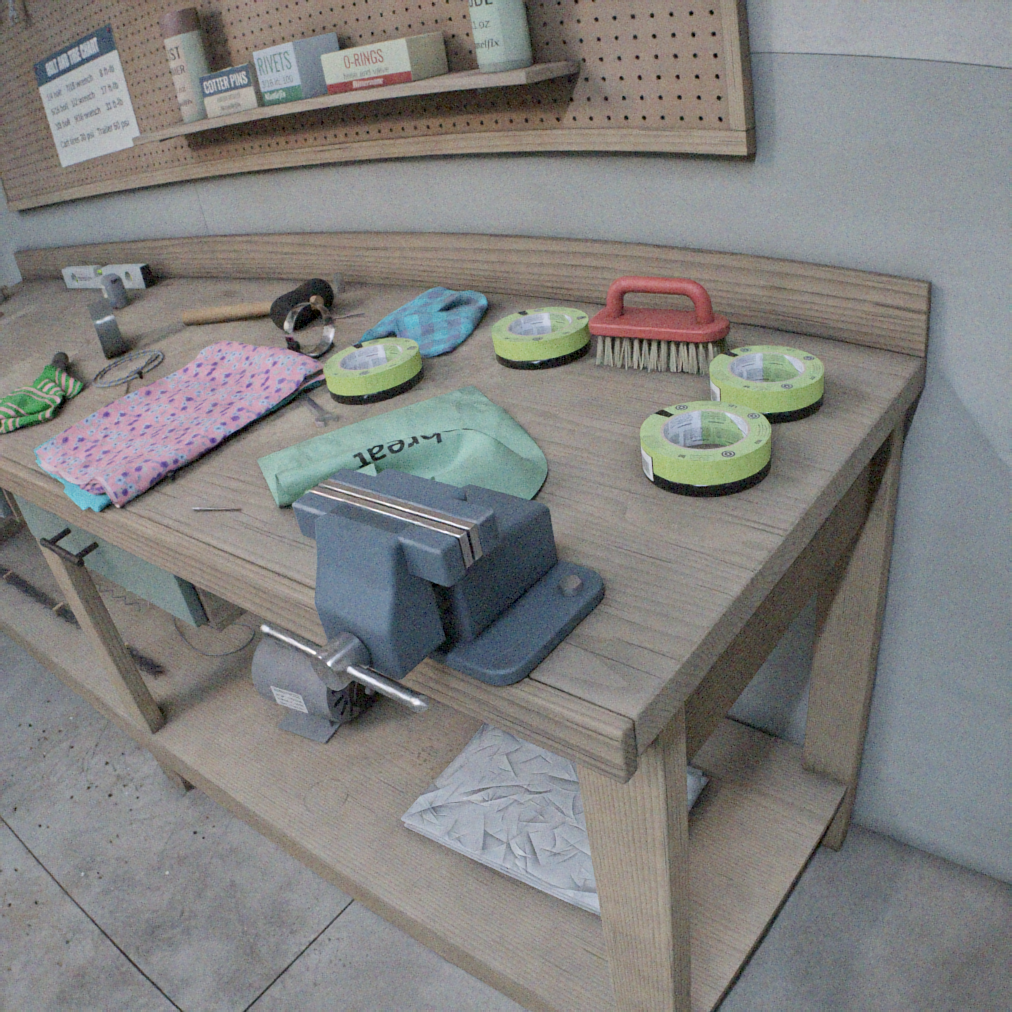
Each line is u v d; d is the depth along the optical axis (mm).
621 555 715
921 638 1204
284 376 1050
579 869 1291
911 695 1275
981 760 1258
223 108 1212
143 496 928
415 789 1491
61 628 2024
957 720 1246
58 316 1724
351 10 1070
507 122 1062
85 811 1781
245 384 1077
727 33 821
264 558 787
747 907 1231
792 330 1027
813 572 938
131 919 1548
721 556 697
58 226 1974
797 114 868
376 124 1184
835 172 887
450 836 1369
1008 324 871
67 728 2004
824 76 820
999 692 1168
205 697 1747
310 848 1418
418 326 1152
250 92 1166
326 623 603
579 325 1022
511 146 1079
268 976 1431
